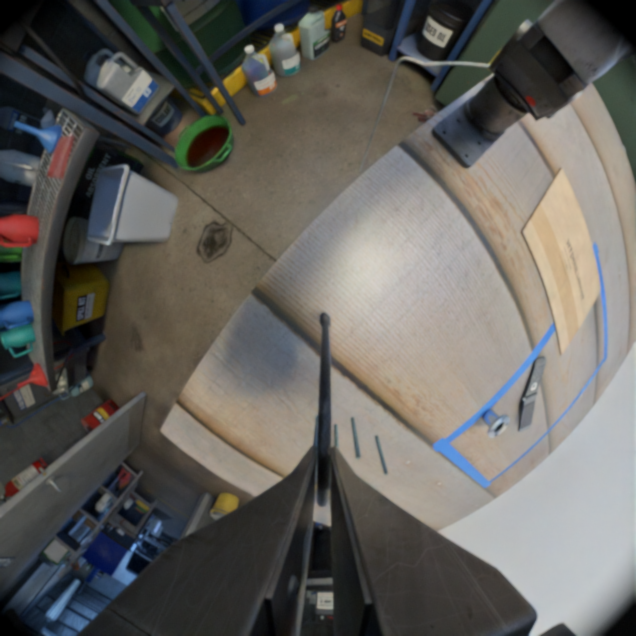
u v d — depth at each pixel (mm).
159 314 1057
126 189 495
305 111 683
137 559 2415
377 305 212
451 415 249
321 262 204
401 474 293
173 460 1537
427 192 172
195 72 367
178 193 843
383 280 205
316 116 691
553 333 197
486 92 78
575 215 130
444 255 190
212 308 1019
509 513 279
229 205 861
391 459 280
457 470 292
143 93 353
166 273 980
